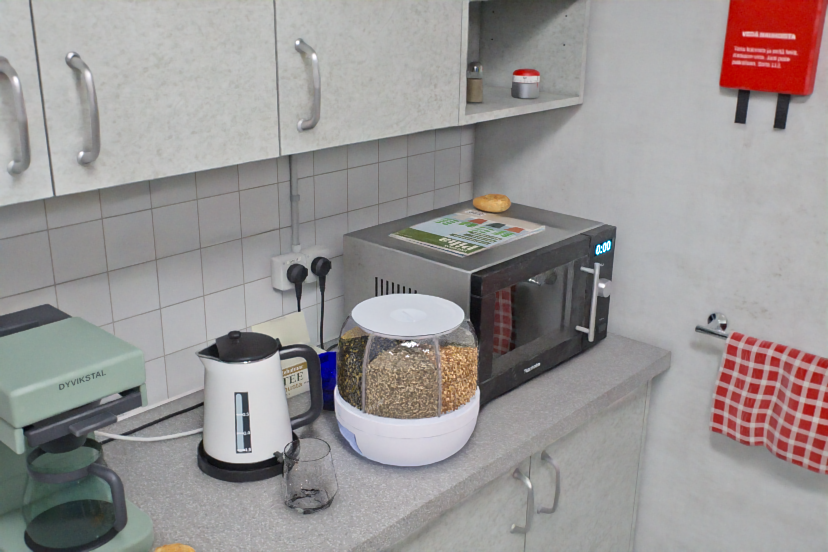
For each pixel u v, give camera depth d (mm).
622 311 2139
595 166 2095
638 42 1946
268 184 1836
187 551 1277
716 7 1811
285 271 1878
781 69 1714
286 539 1357
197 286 1764
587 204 2135
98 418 1181
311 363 1553
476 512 1656
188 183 1691
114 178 1220
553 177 2183
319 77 1390
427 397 1480
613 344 2084
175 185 1671
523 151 2227
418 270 1765
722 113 1855
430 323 1526
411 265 1775
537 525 1849
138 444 1619
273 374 1499
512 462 1631
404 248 1805
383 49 1541
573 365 1970
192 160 1306
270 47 1362
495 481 1680
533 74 1966
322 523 1397
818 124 1730
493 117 1817
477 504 1652
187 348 1782
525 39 2098
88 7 1136
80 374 1164
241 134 1360
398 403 1479
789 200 1803
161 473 1528
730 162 1868
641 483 2222
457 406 1519
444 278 1721
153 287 1688
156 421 1691
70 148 1163
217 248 1778
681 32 1874
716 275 1951
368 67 1524
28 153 1081
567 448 1866
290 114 1422
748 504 2031
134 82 1208
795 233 1811
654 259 2046
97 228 1573
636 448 2132
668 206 1990
